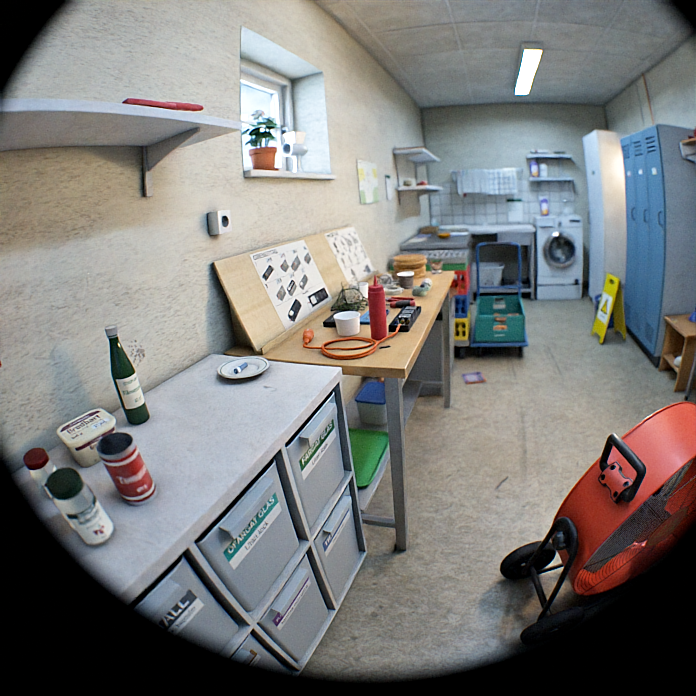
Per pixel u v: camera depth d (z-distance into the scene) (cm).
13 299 47.5
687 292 201.9
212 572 41.4
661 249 209.2
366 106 264.2
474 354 308.6
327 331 132.6
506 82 358.1
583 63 264.4
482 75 338.6
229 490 50.3
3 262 45.0
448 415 221.4
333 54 204.6
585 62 260.7
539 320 369.0
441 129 487.0
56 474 31.3
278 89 192.1
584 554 58.5
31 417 47.5
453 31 231.1
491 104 457.6
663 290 209.7
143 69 77.7
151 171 85.6
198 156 105.6
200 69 100.6
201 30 96.8
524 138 454.6
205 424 69.8
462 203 500.7
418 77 349.5
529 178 452.5
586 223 451.2
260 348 113.7
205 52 101.3
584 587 65.0
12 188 45.9
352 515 103.8
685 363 175.6
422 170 475.3
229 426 69.5
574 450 161.7
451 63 305.3
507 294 481.0
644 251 244.1
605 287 297.3
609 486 63.6
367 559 115.1
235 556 49.2
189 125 73.6
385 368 99.6
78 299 65.6
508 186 454.0
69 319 62.6
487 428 200.6
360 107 251.3
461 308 319.3
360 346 114.4
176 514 42.1
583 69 281.5
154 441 61.6
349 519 101.2
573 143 433.5
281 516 66.1
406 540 117.9
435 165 500.8
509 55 274.0
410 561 112.1
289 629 58.0
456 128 480.4
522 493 140.8
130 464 42.0
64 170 59.6
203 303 109.5
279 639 52.8
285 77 190.9
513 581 91.1
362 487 137.7
